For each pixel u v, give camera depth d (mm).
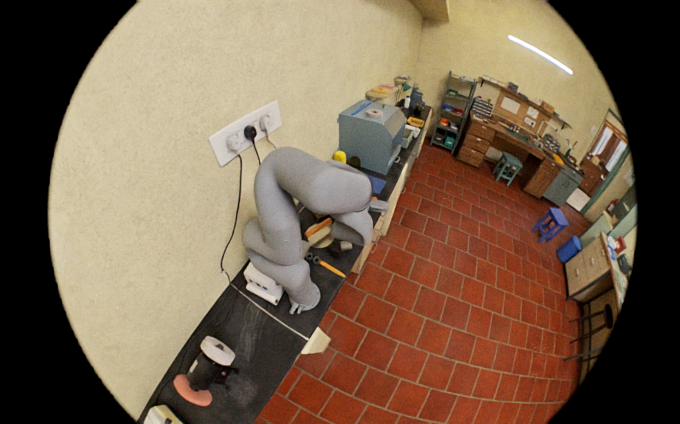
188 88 321
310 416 860
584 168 2322
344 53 819
